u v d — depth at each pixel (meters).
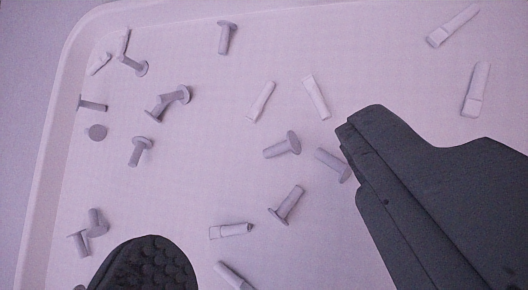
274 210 0.152
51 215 0.220
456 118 0.126
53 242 0.219
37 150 0.252
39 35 0.287
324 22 0.159
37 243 0.212
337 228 0.138
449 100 0.128
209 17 0.193
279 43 0.168
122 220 0.193
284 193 0.152
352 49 0.150
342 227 0.137
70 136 0.230
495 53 0.124
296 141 0.149
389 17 0.146
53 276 0.213
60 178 0.225
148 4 0.197
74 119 0.232
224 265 0.155
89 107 0.208
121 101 0.214
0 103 0.297
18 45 0.303
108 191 0.203
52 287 0.211
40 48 0.282
